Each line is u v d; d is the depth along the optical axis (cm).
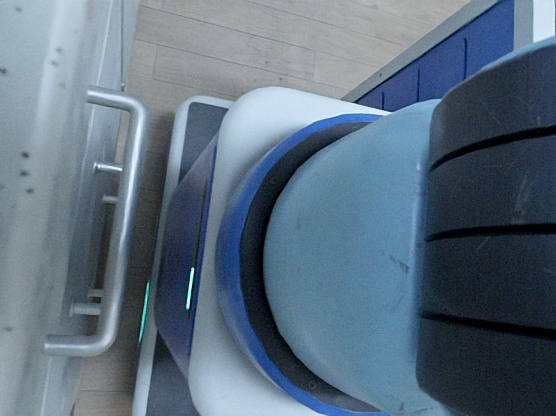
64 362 42.8
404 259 20.1
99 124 42.2
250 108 34.4
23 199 9.3
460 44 47.1
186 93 97.6
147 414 70.4
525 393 11.2
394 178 21.1
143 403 70.5
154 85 95.6
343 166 22.9
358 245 21.4
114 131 67.9
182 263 43.6
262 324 27.4
